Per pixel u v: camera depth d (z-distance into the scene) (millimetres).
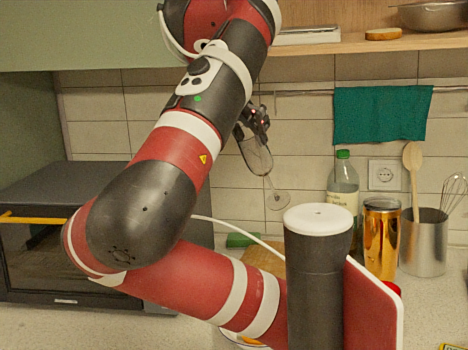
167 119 647
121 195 581
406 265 1303
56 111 1580
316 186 1468
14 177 1401
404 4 1195
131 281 739
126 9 1112
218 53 696
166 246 595
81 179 1309
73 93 1568
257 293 807
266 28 768
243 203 1541
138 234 570
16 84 1404
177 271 763
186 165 614
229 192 1541
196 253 791
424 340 1061
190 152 622
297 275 617
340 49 1048
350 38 1151
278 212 1522
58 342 1134
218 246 1518
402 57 1310
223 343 1090
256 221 1548
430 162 1371
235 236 1508
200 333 1127
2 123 1353
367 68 1338
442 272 1291
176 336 1123
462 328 1091
